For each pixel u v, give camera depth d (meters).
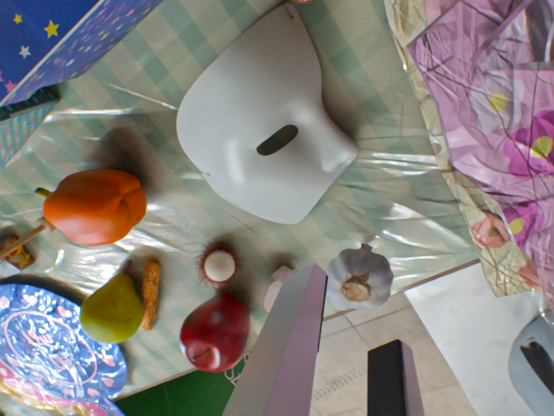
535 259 0.212
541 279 0.311
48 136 0.397
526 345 0.473
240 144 0.302
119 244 0.448
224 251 0.412
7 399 0.687
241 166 0.316
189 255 0.433
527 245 0.207
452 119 0.187
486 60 0.172
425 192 0.340
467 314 0.485
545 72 0.174
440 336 0.511
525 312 0.466
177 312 0.483
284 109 0.292
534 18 0.160
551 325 0.445
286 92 0.287
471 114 0.184
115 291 0.439
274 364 0.099
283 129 0.340
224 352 0.385
